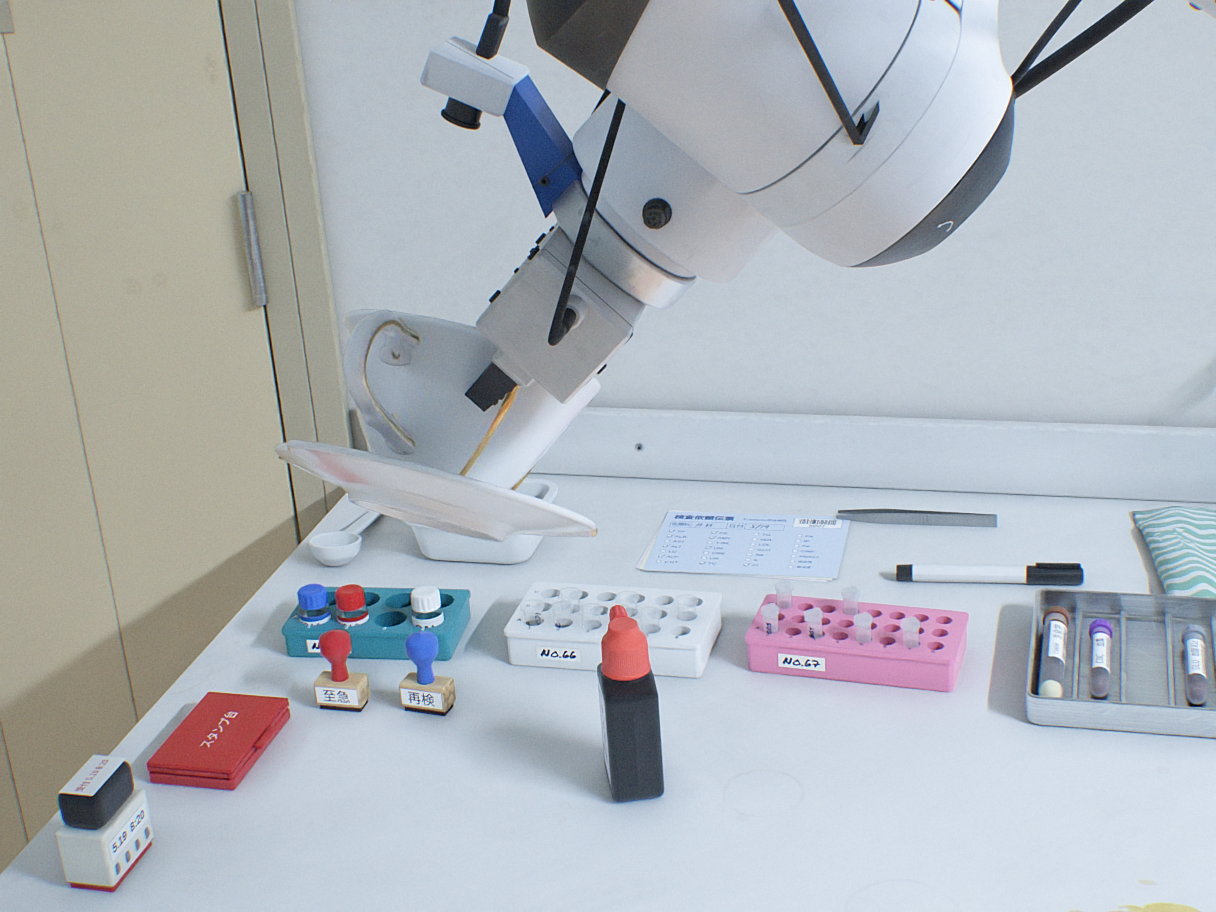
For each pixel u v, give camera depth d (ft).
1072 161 4.513
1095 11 4.358
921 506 4.812
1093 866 3.353
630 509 4.923
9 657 6.009
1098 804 3.530
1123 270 4.588
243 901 3.437
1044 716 3.781
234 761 3.795
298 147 4.997
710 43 1.886
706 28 1.874
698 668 4.063
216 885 3.490
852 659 3.987
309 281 5.155
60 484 5.671
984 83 1.988
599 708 3.988
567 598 4.276
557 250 2.338
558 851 3.513
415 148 4.952
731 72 1.905
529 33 4.740
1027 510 4.745
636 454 5.073
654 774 3.615
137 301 5.332
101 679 5.945
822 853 3.448
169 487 5.569
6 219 5.335
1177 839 3.410
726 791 3.660
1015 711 3.858
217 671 4.260
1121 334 4.655
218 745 3.858
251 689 4.172
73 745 6.092
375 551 4.794
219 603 5.697
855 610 4.144
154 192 5.173
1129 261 4.575
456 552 4.669
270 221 5.110
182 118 5.056
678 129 1.995
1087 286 4.628
